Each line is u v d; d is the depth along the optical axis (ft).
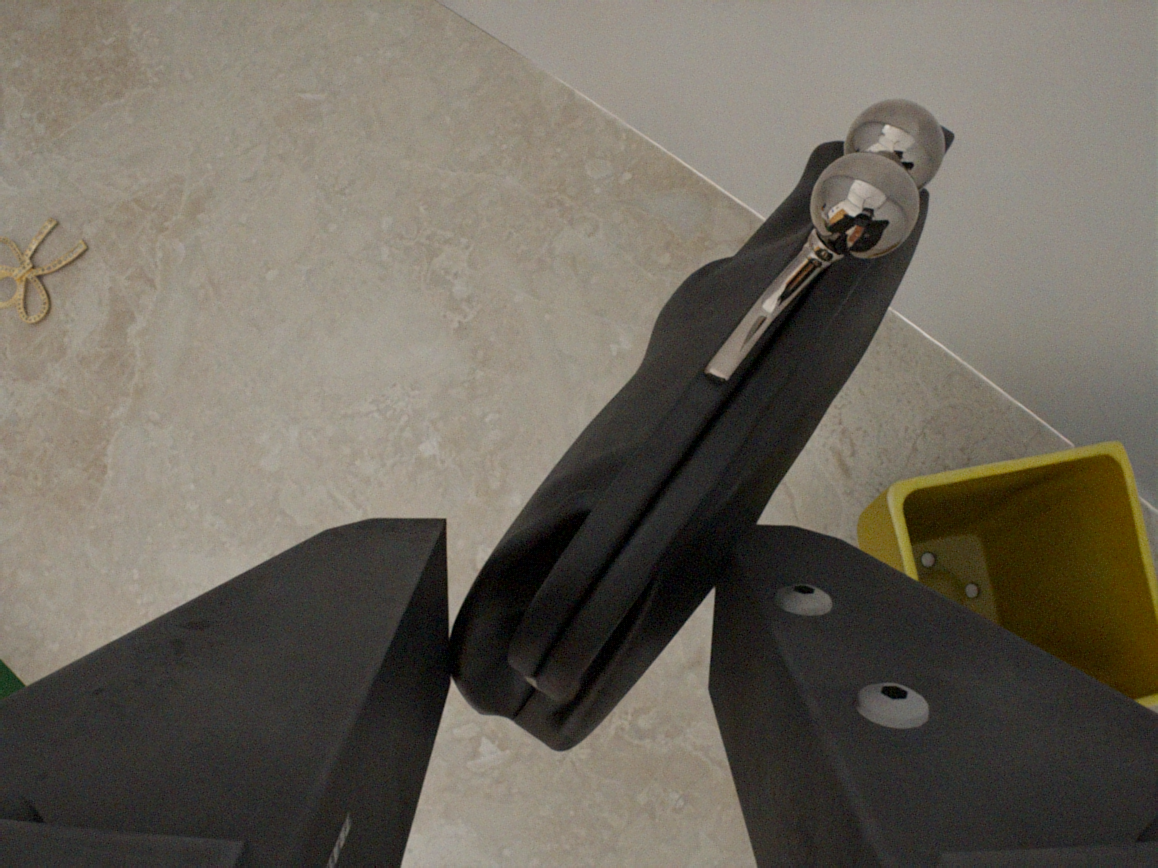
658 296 1.213
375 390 1.195
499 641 0.360
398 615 0.273
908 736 0.207
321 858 0.180
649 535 0.255
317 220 1.247
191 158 1.273
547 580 0.263
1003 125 0.767
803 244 0.305
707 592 0.355
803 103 0.946
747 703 0.298
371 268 1.230
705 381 0.270
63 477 1.179
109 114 1.293
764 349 0.300
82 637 1.135
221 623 0.264
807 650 0.253
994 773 0.191
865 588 0.301
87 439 1.190
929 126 0.256
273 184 1.260
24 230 1.257
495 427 1.181
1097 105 0.670
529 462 1.171
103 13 1.333
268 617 0.270
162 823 0.169
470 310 1.215
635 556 0.255
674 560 0.284
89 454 1.185
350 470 1.174
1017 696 0.226
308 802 0.179
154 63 1.309
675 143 1.218
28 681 1.124
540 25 1.178
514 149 1.262
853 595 0.294
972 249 0.959
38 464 1.184
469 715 1.108
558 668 0.277
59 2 1.341
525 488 1.164
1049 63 0.670
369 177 1.259
